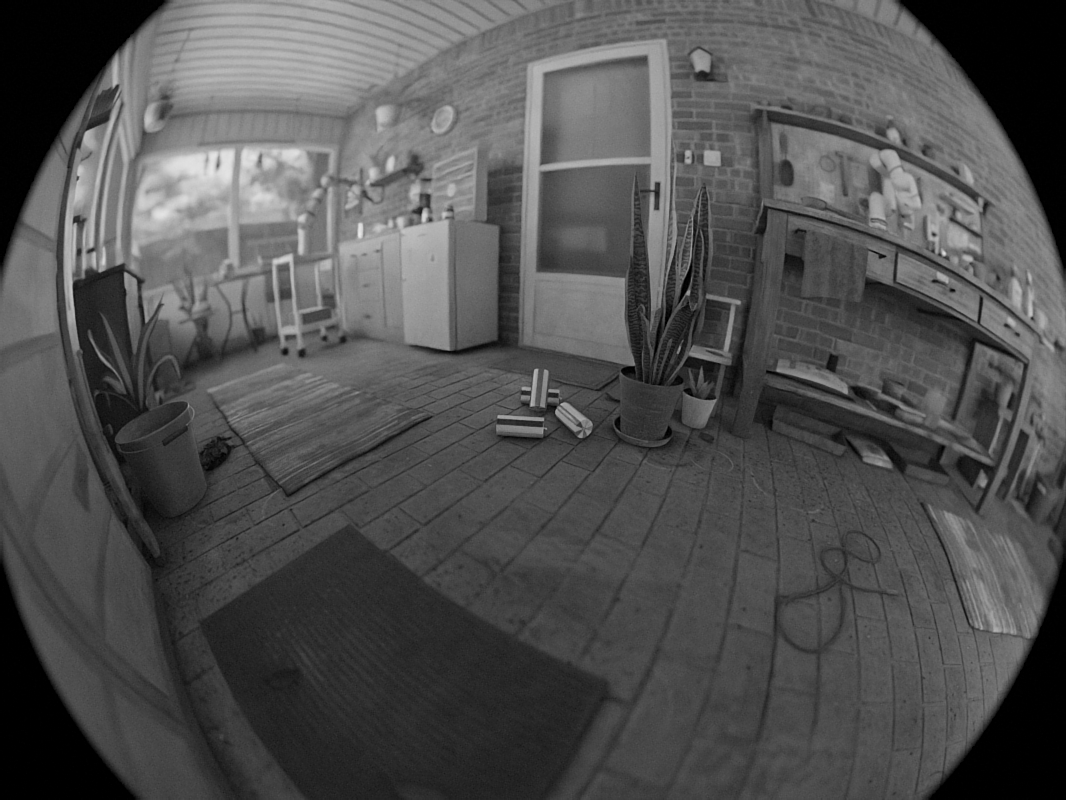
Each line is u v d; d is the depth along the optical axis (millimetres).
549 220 1836
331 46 1163
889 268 593
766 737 239
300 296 3069
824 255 703
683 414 1204
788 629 406
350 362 1886
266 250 2554
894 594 372
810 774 146
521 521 718
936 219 531
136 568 243
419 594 512
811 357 1276
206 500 624
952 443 562
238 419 1075
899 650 250
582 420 1060
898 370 976
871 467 879
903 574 410
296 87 1555
